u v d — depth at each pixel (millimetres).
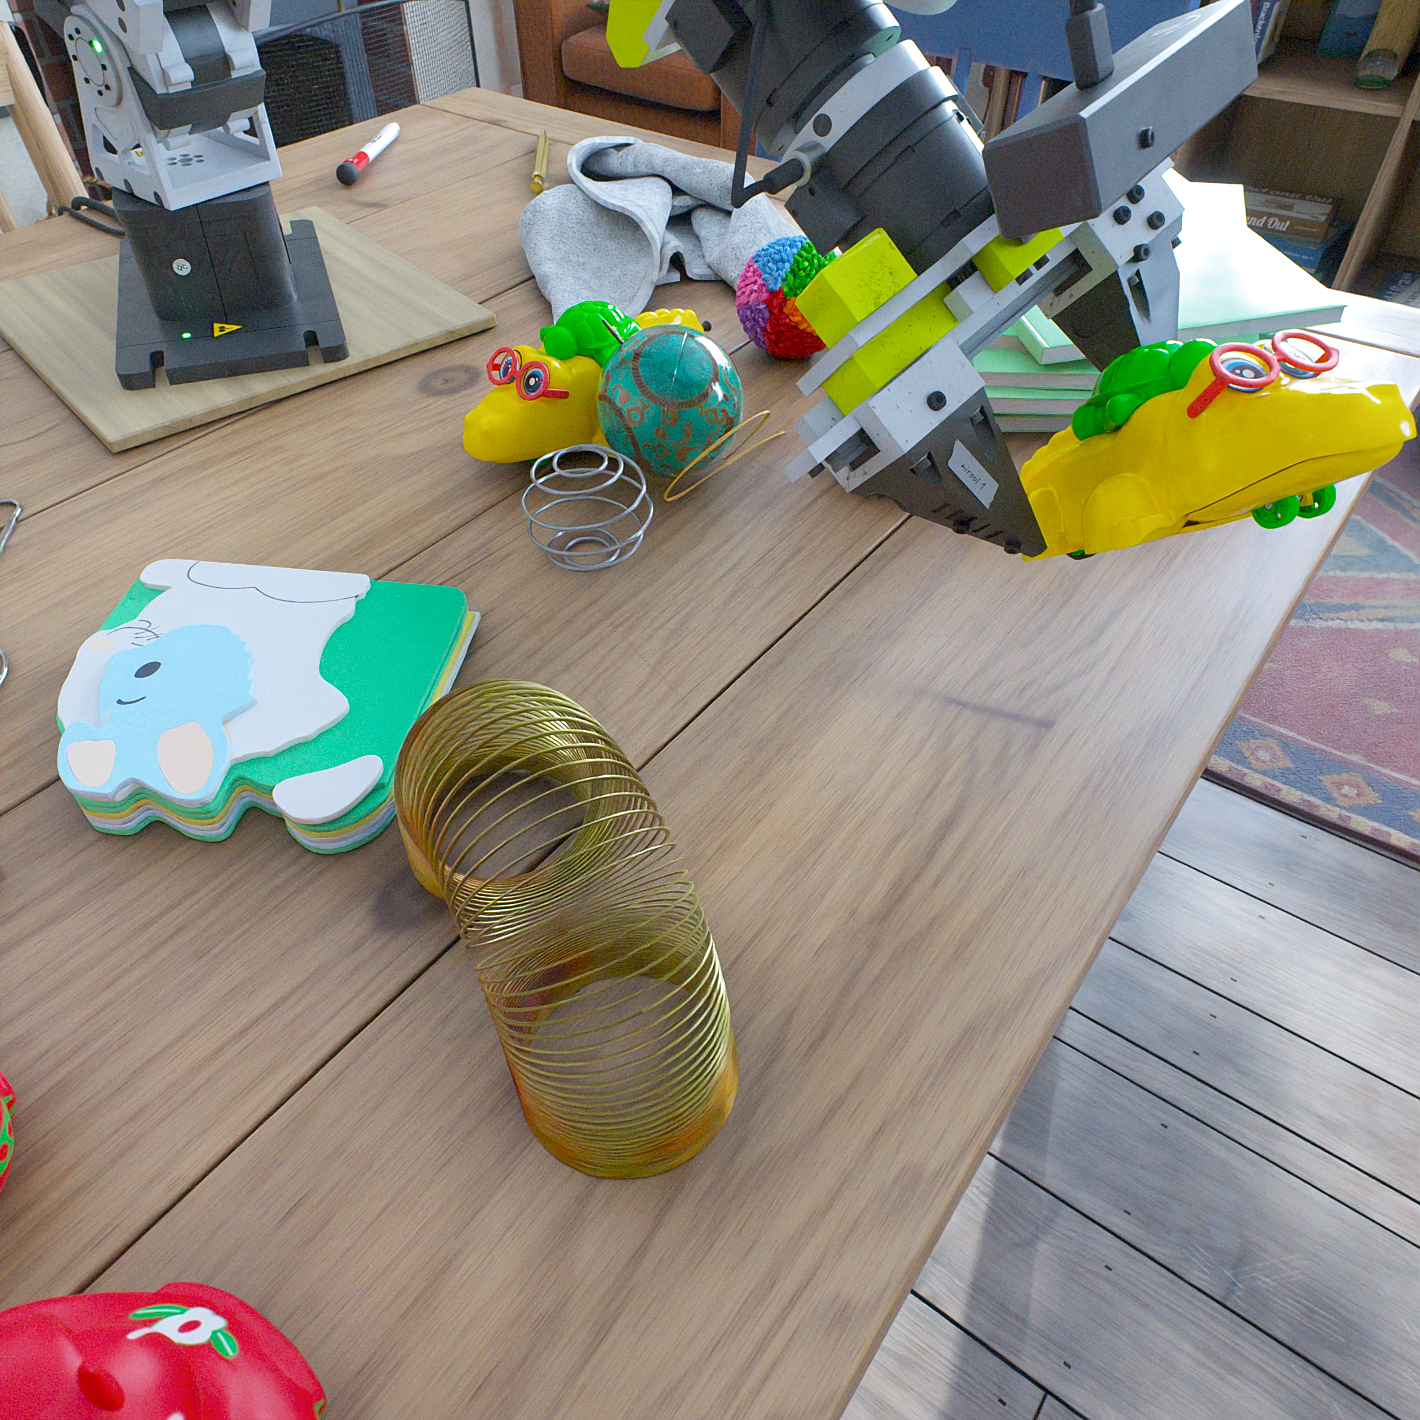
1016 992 369
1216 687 477
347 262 780
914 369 361
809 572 537
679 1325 297
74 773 406
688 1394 286
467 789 435
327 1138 334
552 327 584
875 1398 946
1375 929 1288
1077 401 606
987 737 456
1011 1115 1124
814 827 421
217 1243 313
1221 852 1369
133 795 410
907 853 412
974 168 370
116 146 637
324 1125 337
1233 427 343
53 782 440
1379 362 690
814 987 371
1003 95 2433
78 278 756
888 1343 976
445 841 416
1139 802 430
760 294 656
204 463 608
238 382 654
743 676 483
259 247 677
